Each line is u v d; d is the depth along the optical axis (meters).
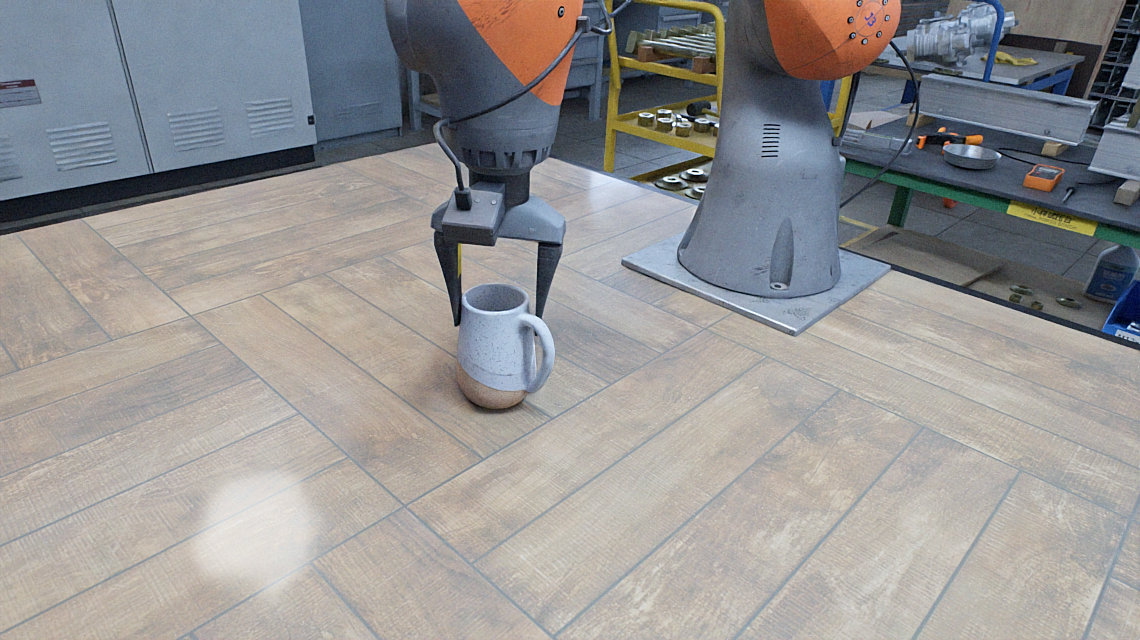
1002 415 0.792
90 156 3.003
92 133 2.977
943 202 3.446
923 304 1.019
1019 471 0.711
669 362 0.862
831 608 0.561
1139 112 1.863
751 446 0.730
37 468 0.665
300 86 3.507
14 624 0.523
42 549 0.584
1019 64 3.409
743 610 0.556
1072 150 2.273
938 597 0.574
